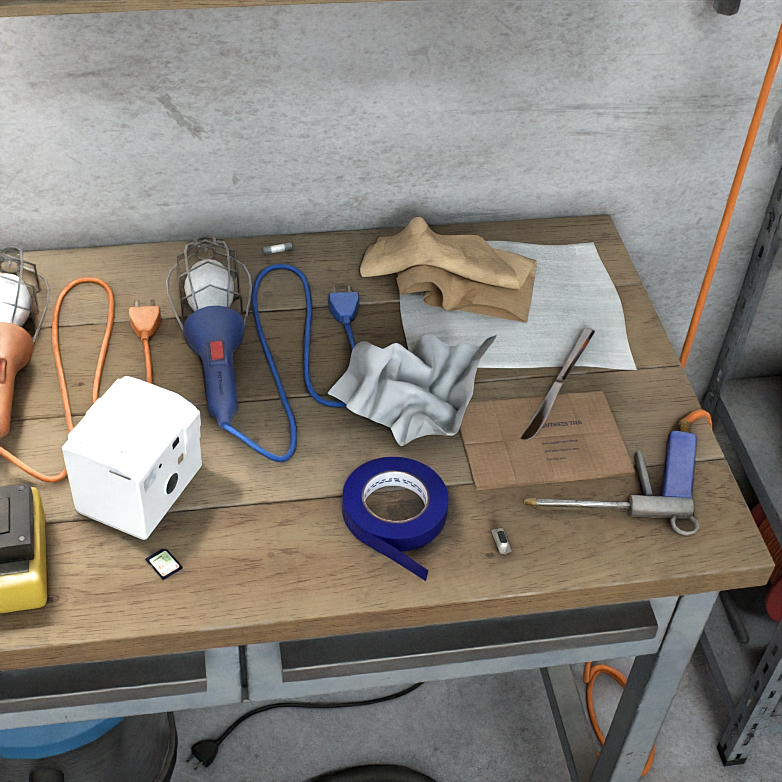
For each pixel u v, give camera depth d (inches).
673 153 62.50
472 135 59.67
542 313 58.49
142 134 56.53
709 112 60.98
